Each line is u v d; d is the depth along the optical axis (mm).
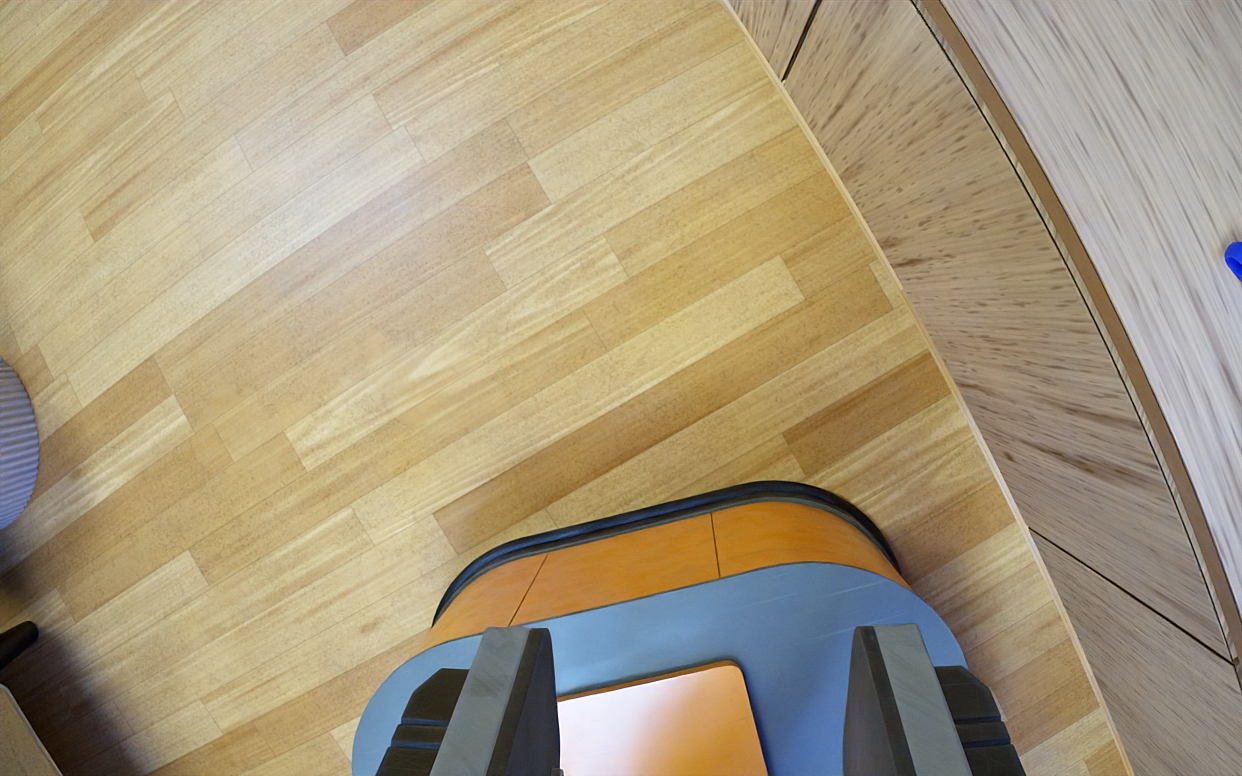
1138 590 583
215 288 954
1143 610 591
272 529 979
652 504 959
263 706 1003
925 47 450
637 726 663
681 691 659
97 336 966
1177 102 385
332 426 964
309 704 1000
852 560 697
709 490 955
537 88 919
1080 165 391
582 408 952
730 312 936
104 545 992
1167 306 396
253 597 989
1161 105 386
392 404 959
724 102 914
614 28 910
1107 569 636
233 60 927
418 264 943
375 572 979
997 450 797
